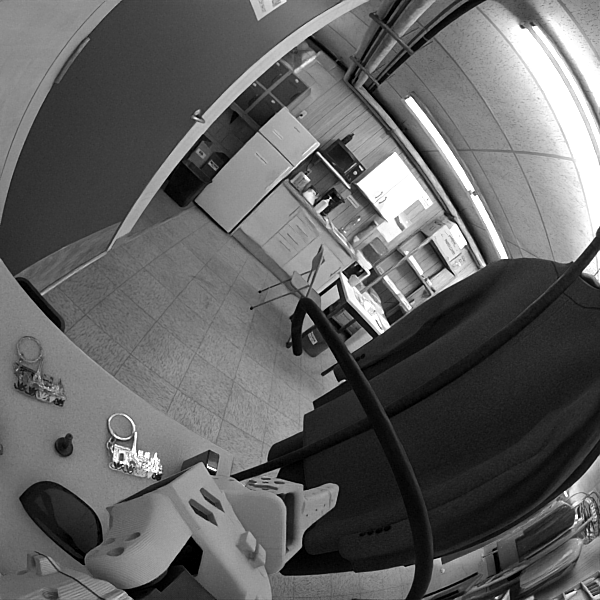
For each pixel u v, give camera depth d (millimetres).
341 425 588
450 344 526
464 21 718
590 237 1065
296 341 73
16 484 84
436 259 3693
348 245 3404
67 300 1021
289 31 853
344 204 3391
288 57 2658
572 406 242
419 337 638
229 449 1254
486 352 404
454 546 241
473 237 3501
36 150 385
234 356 1800
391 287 3525
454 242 3194
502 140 1409
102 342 1073
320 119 2892
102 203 952
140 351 1229
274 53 986
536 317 367
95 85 401
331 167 2817
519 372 361
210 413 1328
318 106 2814
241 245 3128
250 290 2597
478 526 256
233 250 2871
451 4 627
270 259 3251
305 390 2194
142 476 193
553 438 239
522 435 309
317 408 686
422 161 2847
